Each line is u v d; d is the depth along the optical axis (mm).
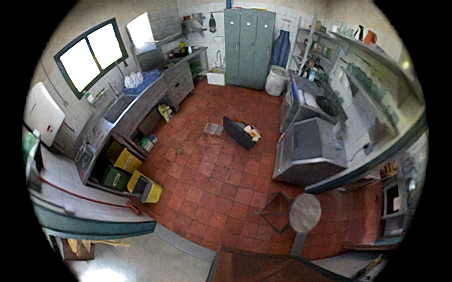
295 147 941
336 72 877
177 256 890
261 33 1349
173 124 2015
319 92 1086
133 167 1398
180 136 1863
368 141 433
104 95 1017
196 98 2393
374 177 471
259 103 2249
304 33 1223
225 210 1260
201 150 1714
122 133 1077
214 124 1972
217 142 1780
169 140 1828
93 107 884
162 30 960
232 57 1944
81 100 643
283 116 1618
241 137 1445
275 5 965
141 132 1801
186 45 2262
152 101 1427
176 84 1810
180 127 1969
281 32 1408
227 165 1581
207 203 1310
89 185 636
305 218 568
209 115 2093
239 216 1213
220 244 986
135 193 1031
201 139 1819
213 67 2612
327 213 1054
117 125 963
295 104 1257
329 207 1096
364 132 489
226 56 1959
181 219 1187
